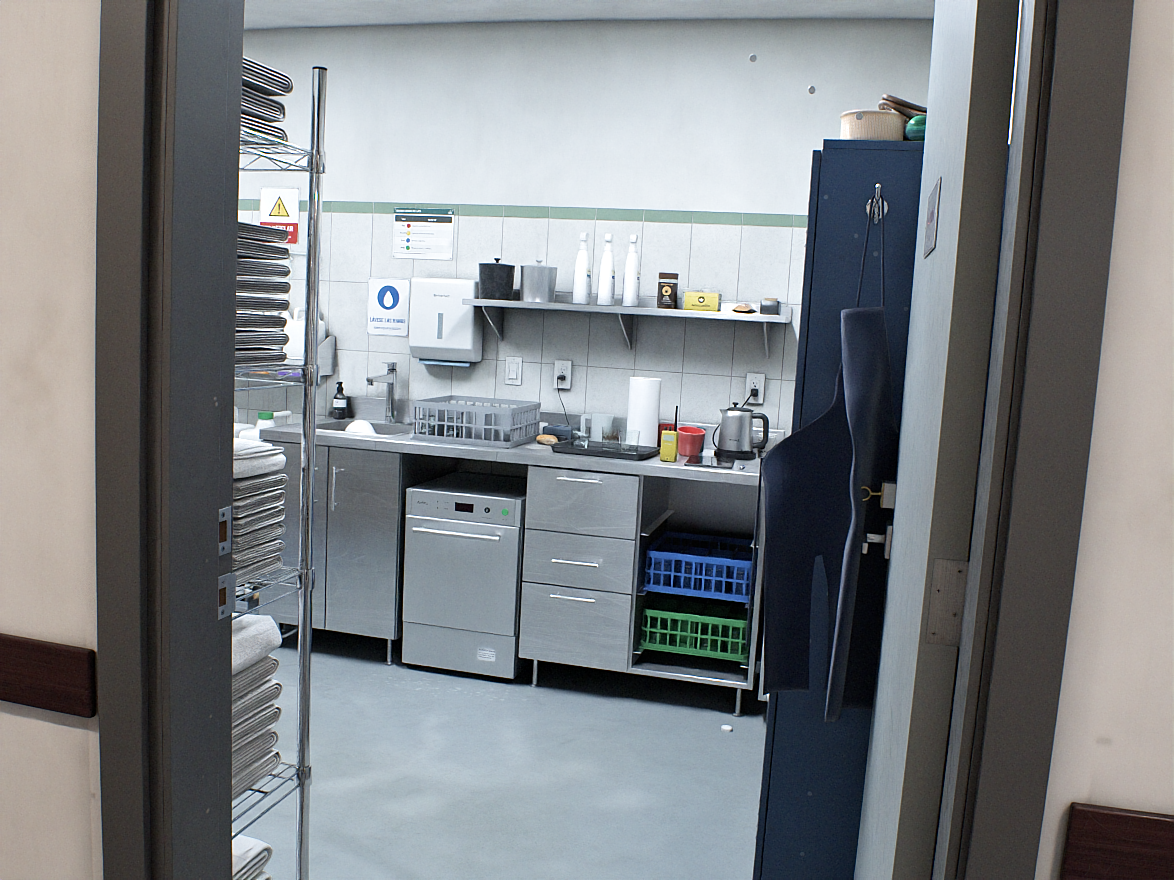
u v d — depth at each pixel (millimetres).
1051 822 1034
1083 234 955
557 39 4237
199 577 1325
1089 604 1004
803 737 2309
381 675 3992
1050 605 998
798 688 2299
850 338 2090
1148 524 982
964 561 1183
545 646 3879
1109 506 990
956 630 1193
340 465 4012
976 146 1132
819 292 2198
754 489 4201
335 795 2981
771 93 4049
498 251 4398
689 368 4249
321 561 4079
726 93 4092
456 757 3294
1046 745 1012
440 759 3272
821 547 2254
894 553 1888
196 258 1262
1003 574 1008
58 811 1353
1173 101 937
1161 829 995
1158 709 997
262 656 1826
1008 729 1020
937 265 1425
